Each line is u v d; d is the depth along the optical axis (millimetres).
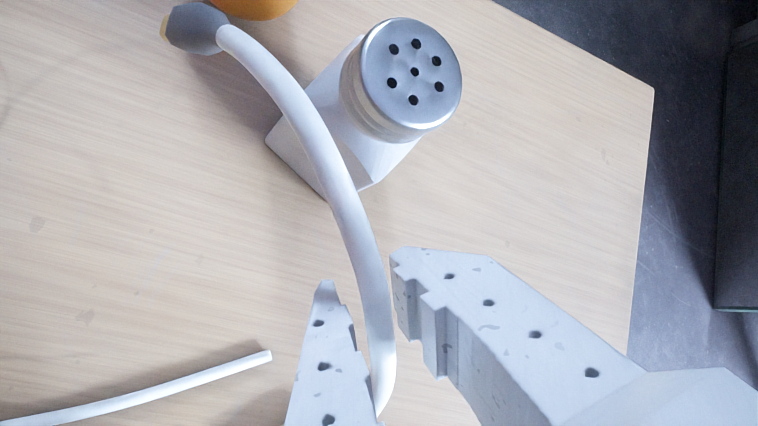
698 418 56
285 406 240
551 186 321
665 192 1631
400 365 265
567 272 317
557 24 1532
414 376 268
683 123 1707
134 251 222
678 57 1738
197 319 229
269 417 236
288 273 248
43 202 211
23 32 216
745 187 1648
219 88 246
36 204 210
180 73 239
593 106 344
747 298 1558
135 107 230
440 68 181
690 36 1778
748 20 1928
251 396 234
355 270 89
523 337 81
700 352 1606
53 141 215
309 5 270
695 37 1788
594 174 336
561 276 315
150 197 228
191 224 233
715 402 57
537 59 329
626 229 342
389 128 177
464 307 88
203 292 232
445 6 305
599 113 345
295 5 267
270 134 238
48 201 212
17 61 214
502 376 77
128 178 225
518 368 75
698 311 1625
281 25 262
